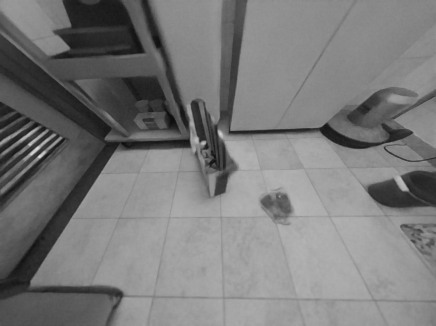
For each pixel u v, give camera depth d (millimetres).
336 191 641
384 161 736
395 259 471
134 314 418
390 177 673
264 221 572
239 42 467
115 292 453
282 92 598
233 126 816
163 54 429
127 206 645
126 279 473
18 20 470
